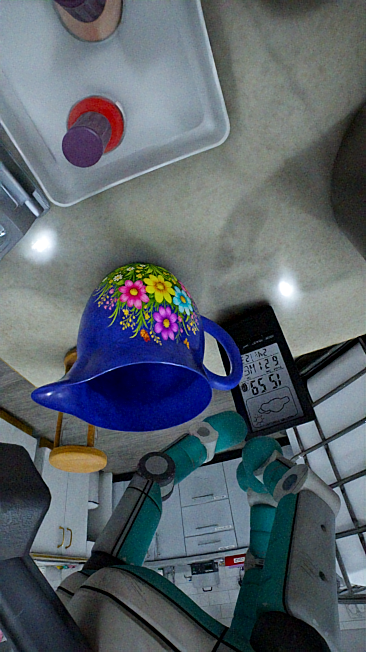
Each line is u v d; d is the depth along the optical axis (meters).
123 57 0.153
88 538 2.522
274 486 0.110
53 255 0.249
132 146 0.191
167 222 0.240
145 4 0.137
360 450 1.271
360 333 0.374
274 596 0.063
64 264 0.257
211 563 2.344
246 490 0.144
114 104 0.156
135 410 0.241
